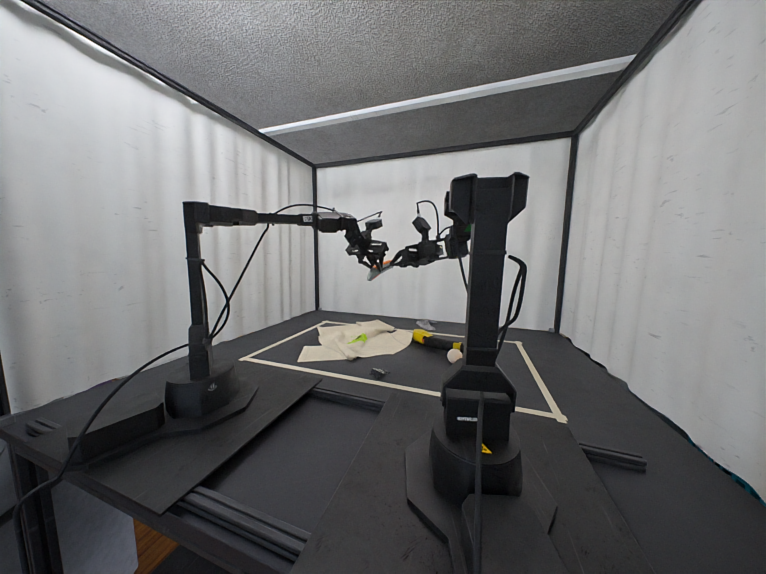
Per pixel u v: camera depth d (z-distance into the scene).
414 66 1.170
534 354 0.927
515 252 1.239
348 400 0.606
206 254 0.952
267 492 0.380
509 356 0.906
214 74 1.237
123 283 0.725
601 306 0.853
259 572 0.298
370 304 1.536
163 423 0.479
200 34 1.014
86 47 0.642
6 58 0.531
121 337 0.729
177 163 0.841
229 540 0.316
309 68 1.189
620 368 0.748
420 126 1.709
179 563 0.833
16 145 0.546
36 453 0.471
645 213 0.674
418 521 0.316
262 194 1.188
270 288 1.278
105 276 0.695
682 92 0.560
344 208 1.519
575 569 0.270
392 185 1.412
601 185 0.893
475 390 0.345
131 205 0.734
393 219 1.428
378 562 0.274
